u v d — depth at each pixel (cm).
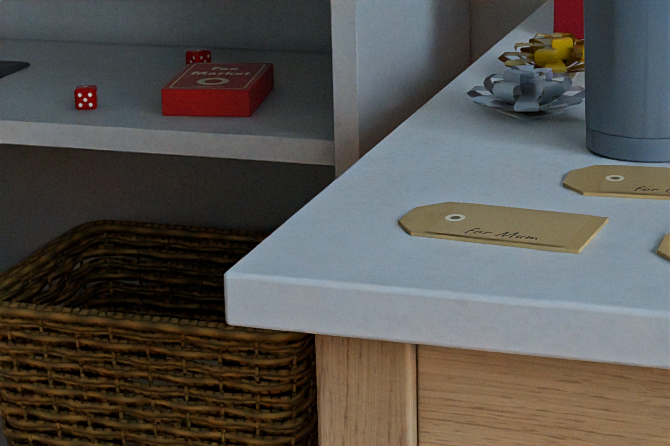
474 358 72.4
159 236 145.9
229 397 124.3
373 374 73.3
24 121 119.6
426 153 88.3
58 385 129.2
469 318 67.7
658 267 70.0
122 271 148.1
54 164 152.0
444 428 73.8
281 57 138.5
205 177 147.4
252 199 146.5
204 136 115.2
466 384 72.8
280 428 124.3
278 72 133.0
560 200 79.5
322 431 75.0
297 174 144.4
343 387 74.0
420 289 68.2
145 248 147.1
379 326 69.1
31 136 119.7
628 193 79.6
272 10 140.6
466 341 68.0
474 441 73.6
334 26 109.1
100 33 146.5
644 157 85.2
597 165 84.5
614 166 84.0
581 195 80.2
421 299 68.1
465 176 83.9
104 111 121.8
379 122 115.0
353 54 109.2
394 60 117.3
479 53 139.4
